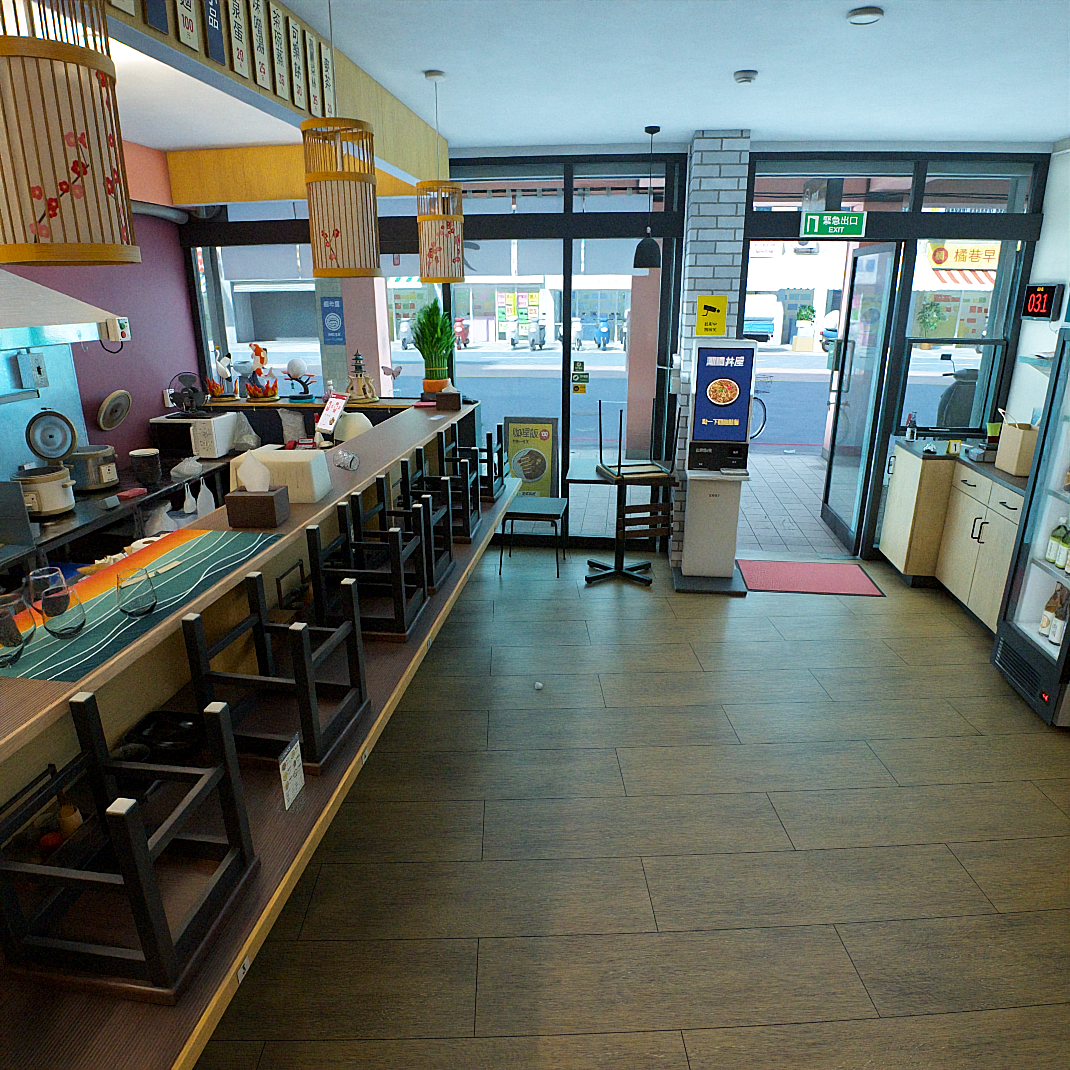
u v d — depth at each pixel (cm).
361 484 288.9
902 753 300.5
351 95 289.5
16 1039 109.9
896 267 462.1
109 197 104.9
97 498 390.4
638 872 239.6
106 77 101.5
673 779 286.4
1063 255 411.8
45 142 96.6
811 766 293.2
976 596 409.0
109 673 146.9
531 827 260.7
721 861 243.9
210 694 176.3
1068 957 203.2
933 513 454.6
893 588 471.2
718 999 194.5
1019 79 301.6
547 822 263.2
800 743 308.5
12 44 91.0
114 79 104.3
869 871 238.1
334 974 202.3
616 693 349.0
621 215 465.1
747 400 441.6
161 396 495.8
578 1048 181.6
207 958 125.8
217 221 505.1
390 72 304.8
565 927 218.4
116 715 186.7
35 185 97.7
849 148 437.6
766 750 304.1
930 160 435.2
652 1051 180.6
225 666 221.9
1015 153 426.9
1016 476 390.9
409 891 232.0
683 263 458.9
